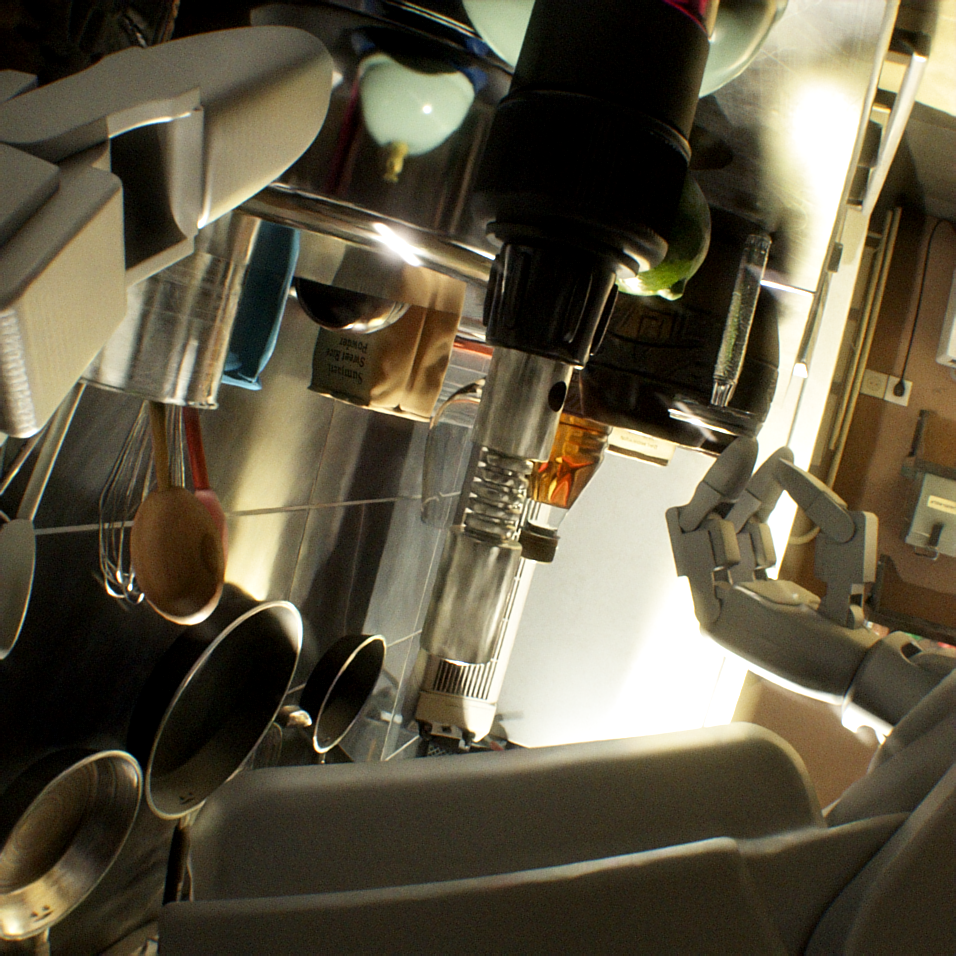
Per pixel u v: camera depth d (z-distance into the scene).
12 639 0.446
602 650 2.225
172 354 0.492
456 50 0.210
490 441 0.104
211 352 0.514
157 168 0.108
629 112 0.094
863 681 0.408
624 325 0.465
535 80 0.097
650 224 0.098
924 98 1.970
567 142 0.094
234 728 1.088
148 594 0.499
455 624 0.106
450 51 0.208
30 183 0.083
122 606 0.936
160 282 0.480
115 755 0.764
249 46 0.112
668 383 0.459
